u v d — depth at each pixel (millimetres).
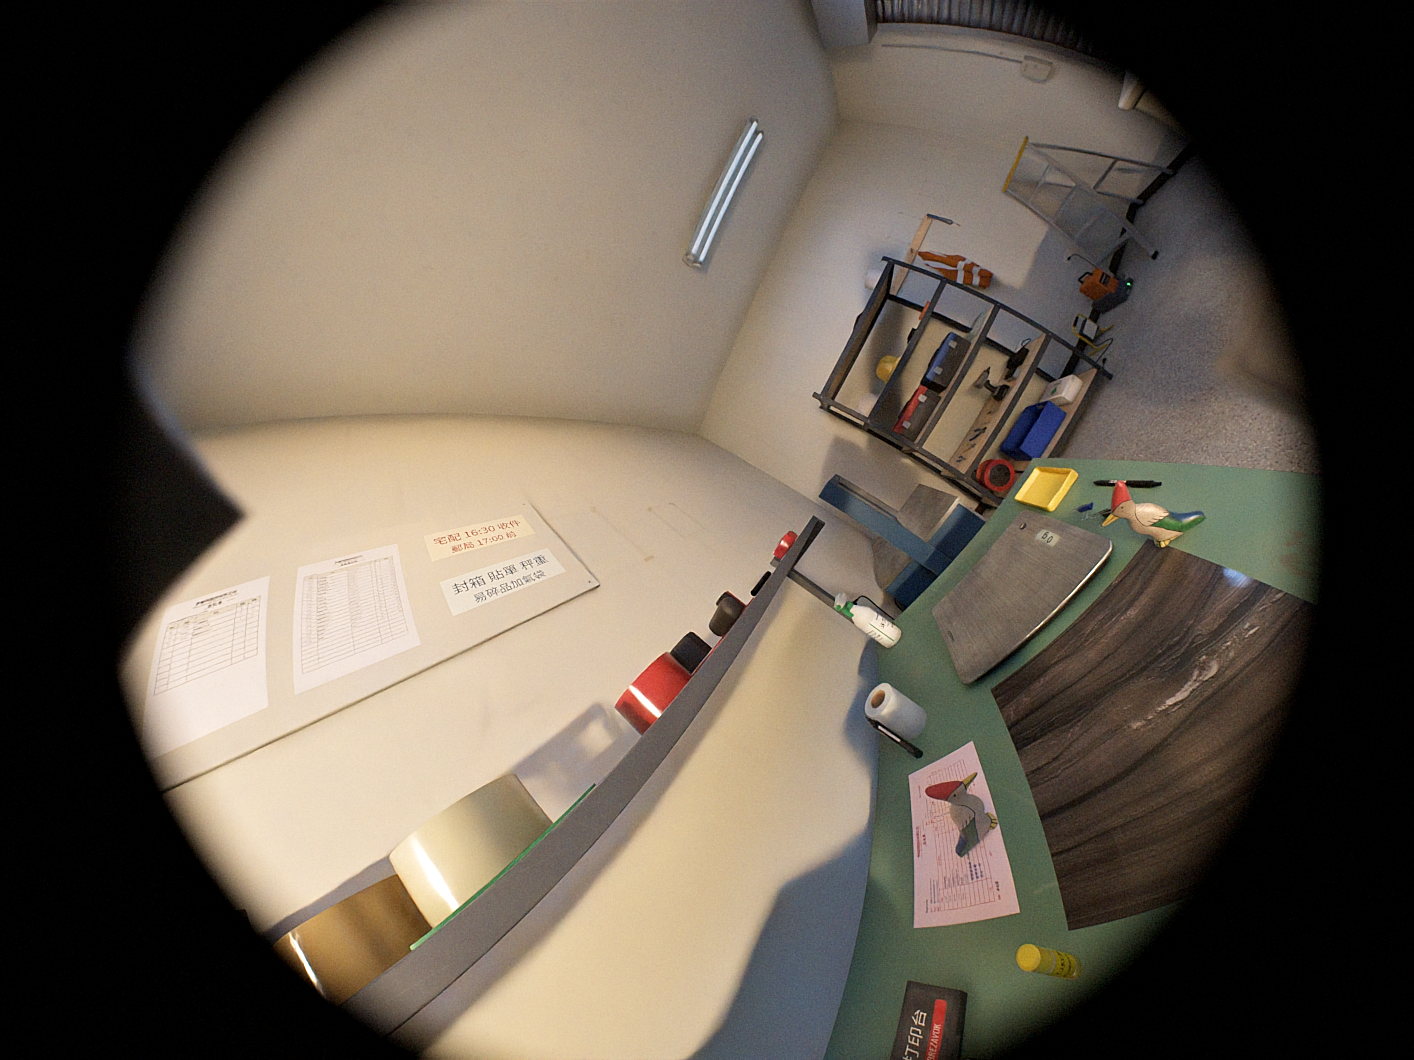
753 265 1930
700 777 342
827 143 1308
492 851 71
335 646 207
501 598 448
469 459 774
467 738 248
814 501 2481
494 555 519
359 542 345
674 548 871
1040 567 294
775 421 2490
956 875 126
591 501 898
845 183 1437
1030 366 975
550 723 325
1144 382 455
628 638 521
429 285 608
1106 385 715
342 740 144
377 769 151
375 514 420
